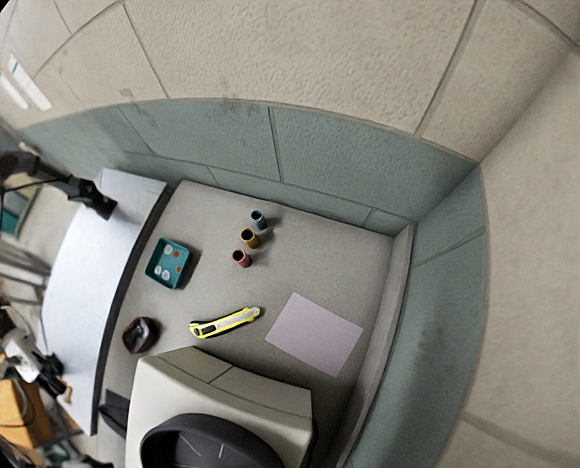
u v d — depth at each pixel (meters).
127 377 0.348
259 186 0.484
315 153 0.324
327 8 0.120
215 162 0.438
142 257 0.478
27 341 0.146
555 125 0.083
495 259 0.156
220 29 0.154
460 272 0.213
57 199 1.686
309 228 0.508
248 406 0.221
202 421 0.172
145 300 0.434
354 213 0.461
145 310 0.424
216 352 0.396
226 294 0.448
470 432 0.087
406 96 0.183
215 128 0.328
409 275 0.370
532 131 0.114
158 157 0.489
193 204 0.538
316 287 0.455
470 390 0.118
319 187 0.412
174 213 0.529
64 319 0.370
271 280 0.461
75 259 0.452
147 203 0.525
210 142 0.371
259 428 0.191
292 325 0.422
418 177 0.290
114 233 0.489
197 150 0.410
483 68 0.113
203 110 0.290
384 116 0.219
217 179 0.515
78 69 0.191
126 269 0.459
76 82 0.225
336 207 0.463
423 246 0.346
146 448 0.130
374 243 0.493
